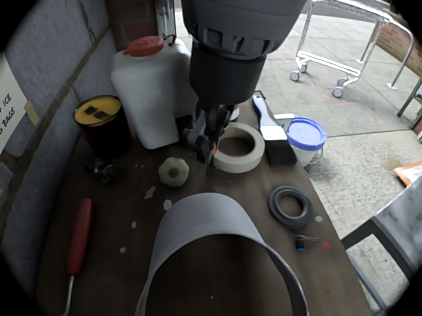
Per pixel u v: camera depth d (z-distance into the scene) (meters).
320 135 1.415
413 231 0.391
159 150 0.399
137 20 0.704
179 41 0.315
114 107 0.348
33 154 0.284
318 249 0.280
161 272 0.258
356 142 1.732
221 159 0.355
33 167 0.281
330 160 1.585
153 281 0.250
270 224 0.305
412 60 2.935
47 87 0.328
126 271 0.256
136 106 0.309
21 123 0.261
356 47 3.414
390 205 0.437
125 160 0.380
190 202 0.287
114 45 0.736
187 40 3.188
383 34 3.428
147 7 0.677
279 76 2.463
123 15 0.681
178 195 0.334
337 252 0.277
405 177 1.384
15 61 0.243
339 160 1.587
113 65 0.285
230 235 0.293
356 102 2.163
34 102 0.292
